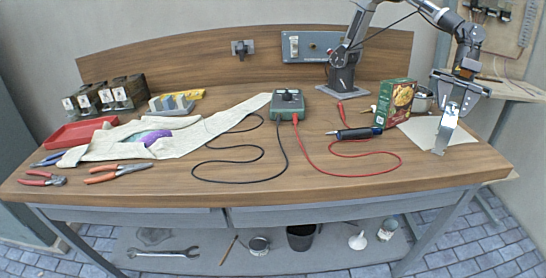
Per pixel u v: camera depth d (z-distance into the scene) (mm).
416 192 465
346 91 764
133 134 563
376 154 487
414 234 1100
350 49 664
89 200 423
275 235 1017
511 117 1110
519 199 1062
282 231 1034
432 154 477
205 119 651
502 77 812
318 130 578
